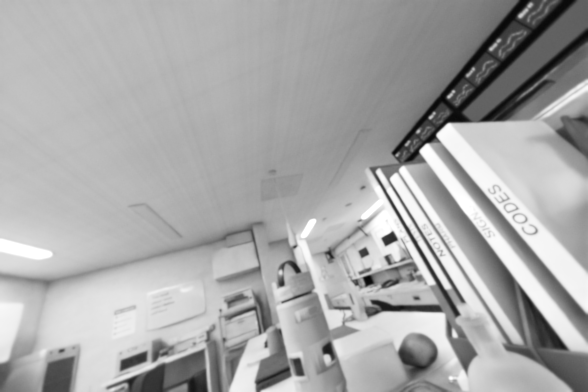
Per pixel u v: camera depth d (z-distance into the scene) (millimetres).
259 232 3825
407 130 2691
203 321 3381
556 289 186
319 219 4974
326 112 1955
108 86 1217
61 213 2022
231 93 1493
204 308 3463
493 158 217
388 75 1801
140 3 967
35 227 2080
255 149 2094
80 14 938
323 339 273
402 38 1538
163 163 1872
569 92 2353
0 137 1273
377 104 2079
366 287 3899
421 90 2103
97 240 2661
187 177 2142
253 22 1167
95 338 3026
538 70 1493
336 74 1629
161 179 2046
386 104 2122
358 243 8912
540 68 1482
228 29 1159
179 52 1181
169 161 1874
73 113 1284
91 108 1291
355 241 7813
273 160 2350
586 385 163
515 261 199
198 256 3877
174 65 1229
